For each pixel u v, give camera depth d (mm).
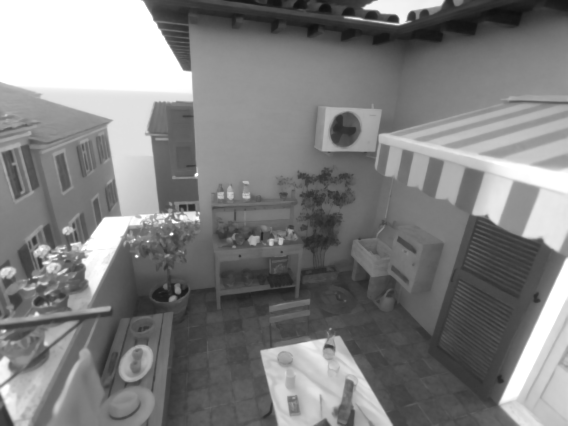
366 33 3370
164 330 2728
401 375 2964
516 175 1192
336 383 2029
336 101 3649
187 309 3669
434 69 3235
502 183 1244
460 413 2629
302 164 3832
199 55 3066
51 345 1181
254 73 3274
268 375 2059
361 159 4045
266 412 2547
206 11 2826
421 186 1702
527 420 2602
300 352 2259
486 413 2642
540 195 1107
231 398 2648
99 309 1189
